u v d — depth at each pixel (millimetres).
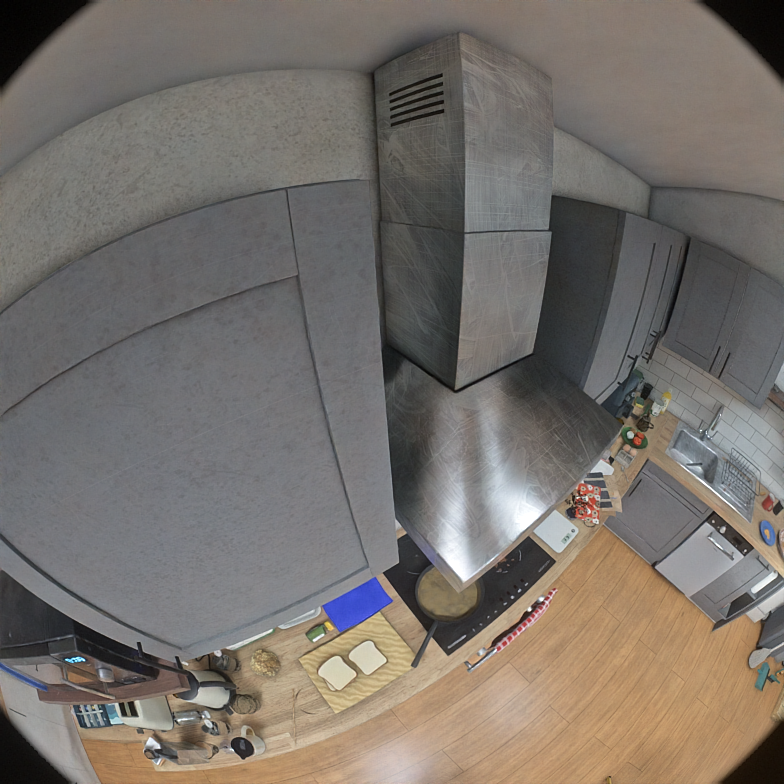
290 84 316
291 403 293
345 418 333
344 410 326
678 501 1351
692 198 1004
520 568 1076
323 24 195
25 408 125
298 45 234
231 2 92
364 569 567
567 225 624
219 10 98
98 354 161
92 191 236
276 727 589
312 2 140
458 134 318
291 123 365
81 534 197
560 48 239
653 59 156
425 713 1155
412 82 315
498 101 297
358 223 229
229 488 297
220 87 259
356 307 271
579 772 580
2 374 96
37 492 149
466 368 557
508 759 817
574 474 572
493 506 498
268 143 369
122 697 269
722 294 957
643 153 698
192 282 180
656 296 981
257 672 742
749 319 844
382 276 639
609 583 1646
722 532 1017
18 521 133
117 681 274
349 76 350
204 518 294
